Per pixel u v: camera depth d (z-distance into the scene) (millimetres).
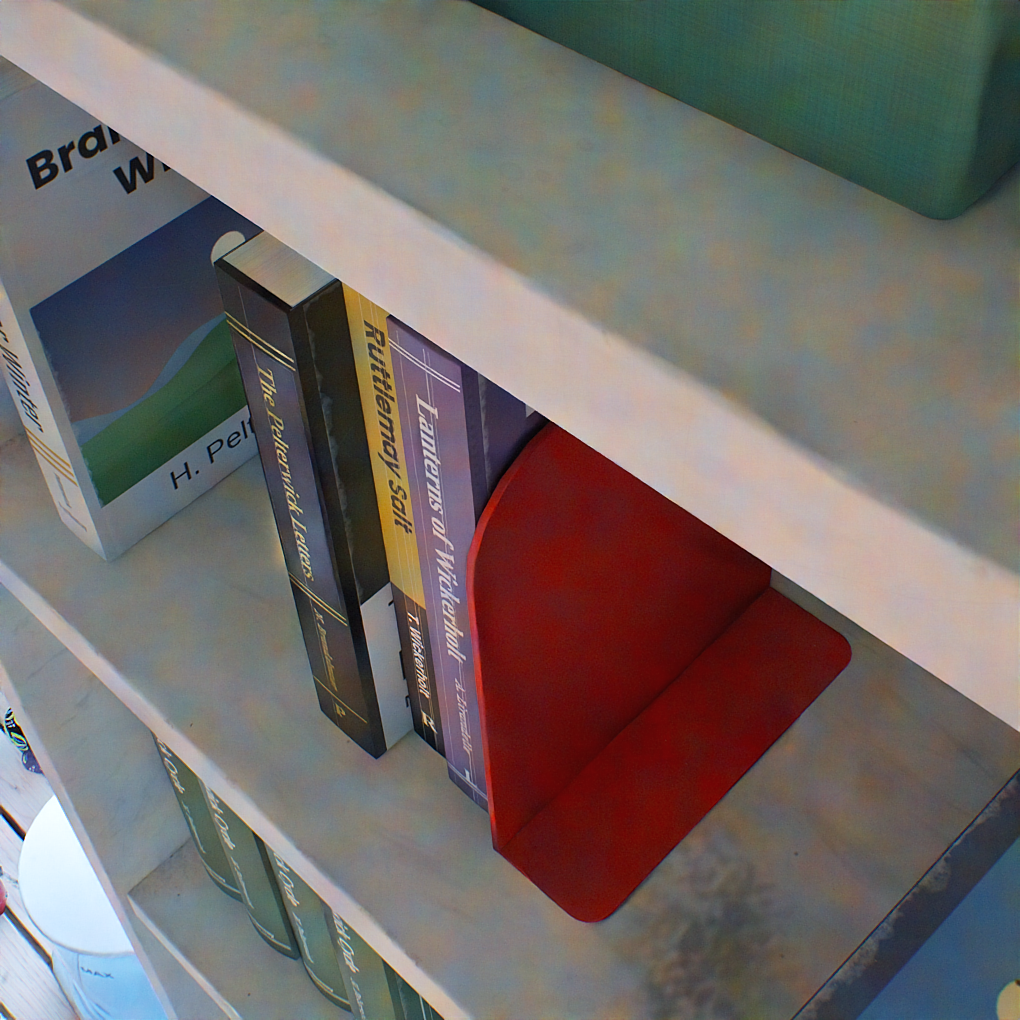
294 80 211
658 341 172
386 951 417
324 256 213
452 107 204
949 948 344
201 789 642
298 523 377
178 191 440
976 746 434
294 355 324
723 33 188
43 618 504
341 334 331
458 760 422
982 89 168
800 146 190
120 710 667
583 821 425
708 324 173
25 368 440
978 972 340
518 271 181
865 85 177
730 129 197
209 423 501
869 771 431
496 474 326
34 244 412
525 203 189
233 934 725
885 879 409
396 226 194
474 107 204
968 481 155
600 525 365
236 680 465
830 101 182
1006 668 155
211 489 518
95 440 466
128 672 470
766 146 194
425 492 339
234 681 465
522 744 396
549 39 213
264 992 705
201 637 477
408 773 440
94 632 481
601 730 432
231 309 334
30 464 531
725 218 185
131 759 692
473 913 410
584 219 187
